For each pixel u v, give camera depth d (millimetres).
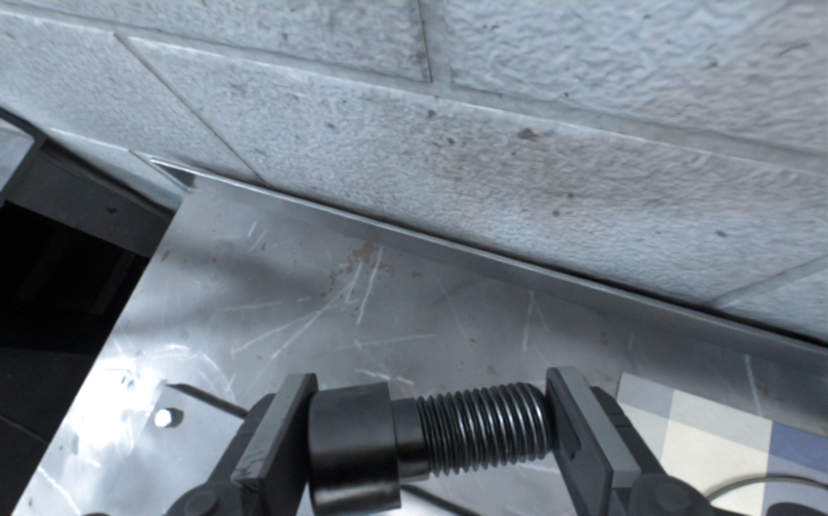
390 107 212
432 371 365
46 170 551
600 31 131
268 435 87
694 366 336
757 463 309
